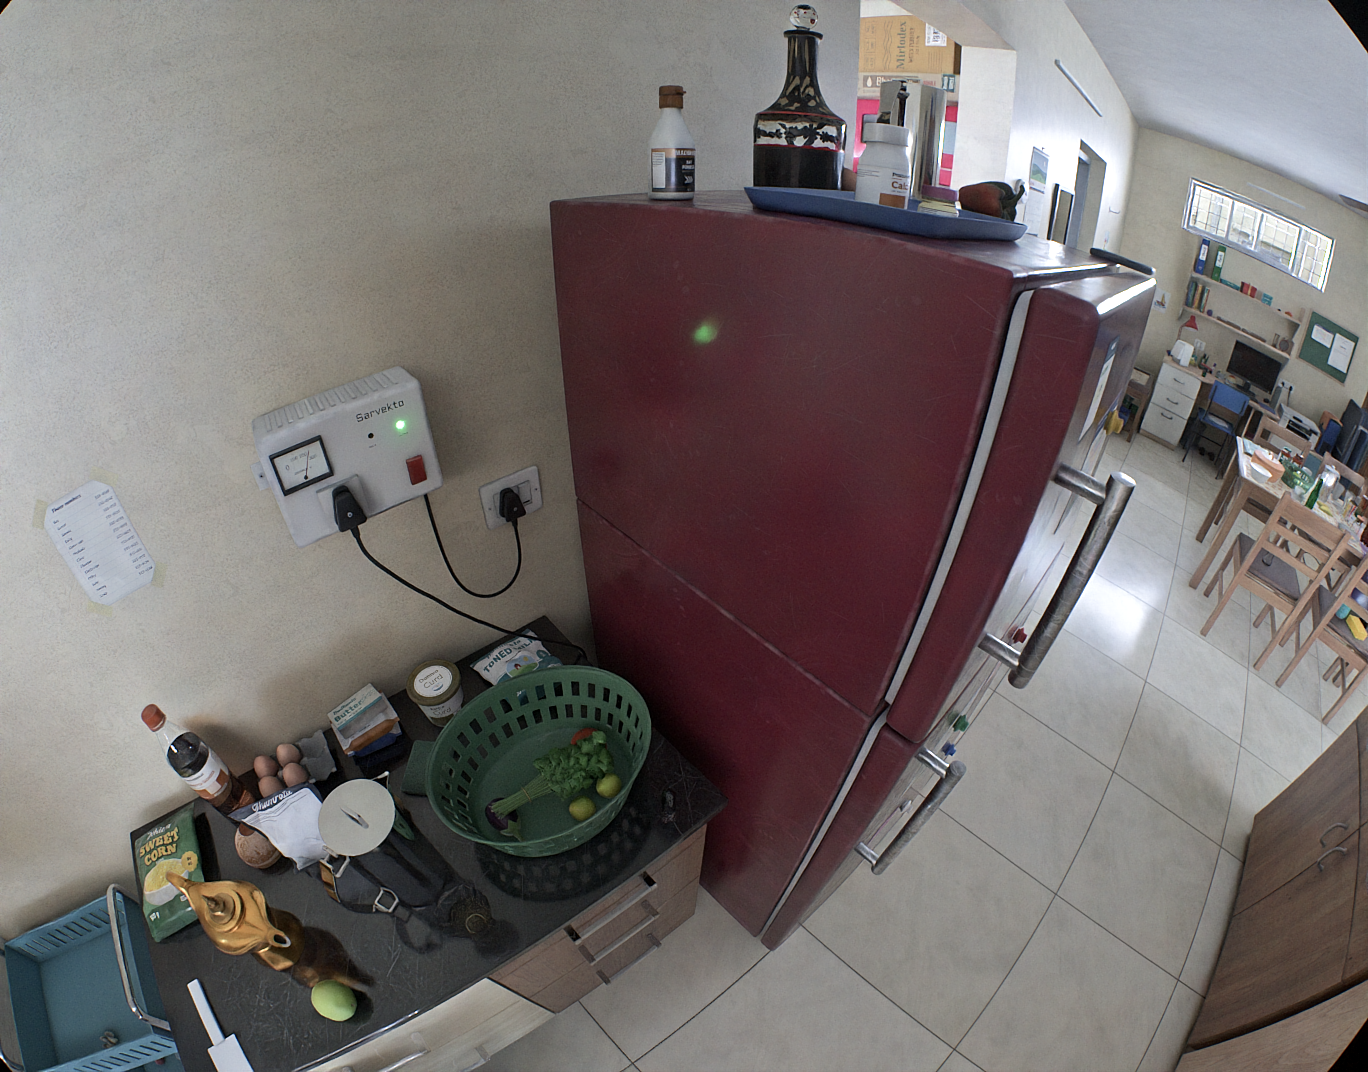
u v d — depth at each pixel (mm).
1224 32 865
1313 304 2409
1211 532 2765
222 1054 384
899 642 517
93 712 534
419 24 462
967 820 1528
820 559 559
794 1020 1093
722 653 783
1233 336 3200
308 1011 480
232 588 655
